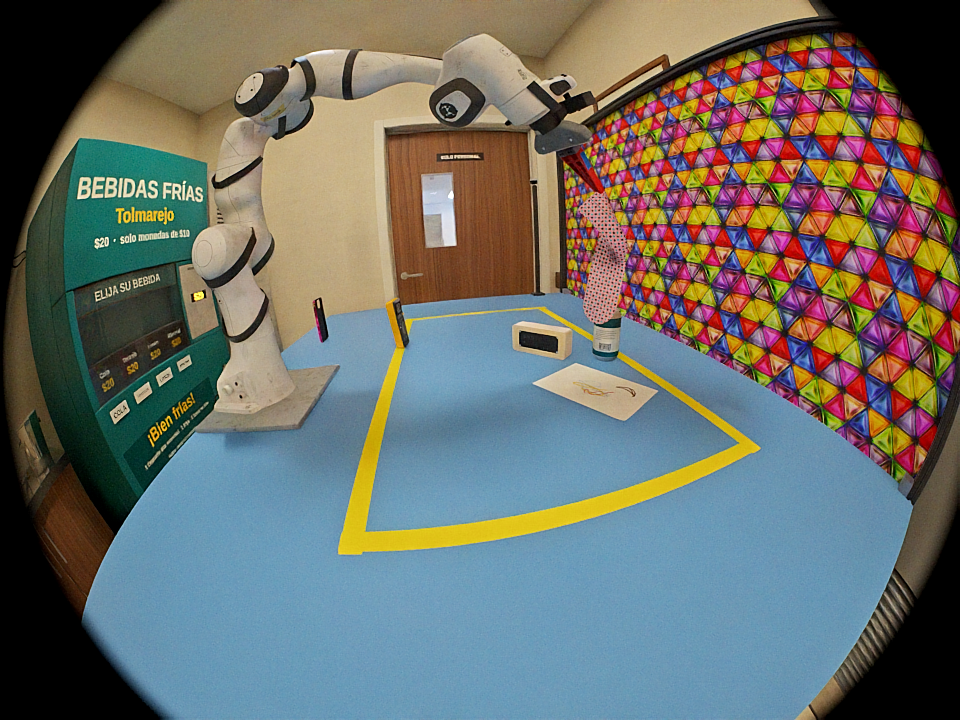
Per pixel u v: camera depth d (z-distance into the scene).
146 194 0.444
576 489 0.337
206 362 0.945
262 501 0.302
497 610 0.201
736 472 0.309
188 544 0.197
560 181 1.381
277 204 1.547
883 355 0.193
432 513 0.313
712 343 0.672
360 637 0.166
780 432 0.357
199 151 1.149
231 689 0.063
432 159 1.785
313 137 1.435
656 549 0.238
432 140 1.730
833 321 0.309
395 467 0.388
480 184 1.920
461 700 0.120
